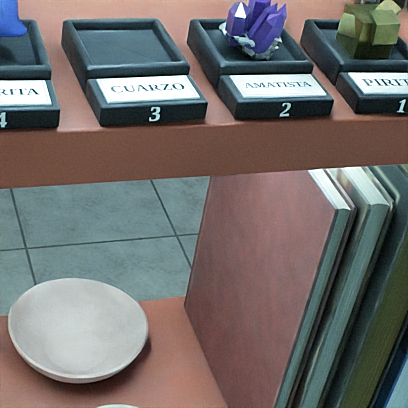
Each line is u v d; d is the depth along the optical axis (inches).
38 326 38.41
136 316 38.74
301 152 22.92
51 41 23.57
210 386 38.00
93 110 20.95
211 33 24.33
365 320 29.80
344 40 24.88
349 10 24.51
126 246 77.03
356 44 24.29
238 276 35.10
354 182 28.03
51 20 24.57
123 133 20.77
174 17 25.97
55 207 79.78
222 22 24.49
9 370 36.89
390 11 24.14
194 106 21.22
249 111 21.80
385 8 24.46
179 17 26.03
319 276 29.41
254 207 33.17
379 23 23.72
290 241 30.47
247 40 23.05
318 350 30.84
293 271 30.40
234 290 35.59
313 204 28.69
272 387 32.69
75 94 21.58
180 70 22.09
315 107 22.39
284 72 23.11
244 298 34.66
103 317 39.42
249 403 34.88
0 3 20.77
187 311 41.25
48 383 36.68
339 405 32.07
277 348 32.05
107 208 80.89
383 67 24.07
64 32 22.93
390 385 31.76
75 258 74.70
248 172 22.76
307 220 29.16
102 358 37.96
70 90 21.69
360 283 29.55
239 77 22.41
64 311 39.35
